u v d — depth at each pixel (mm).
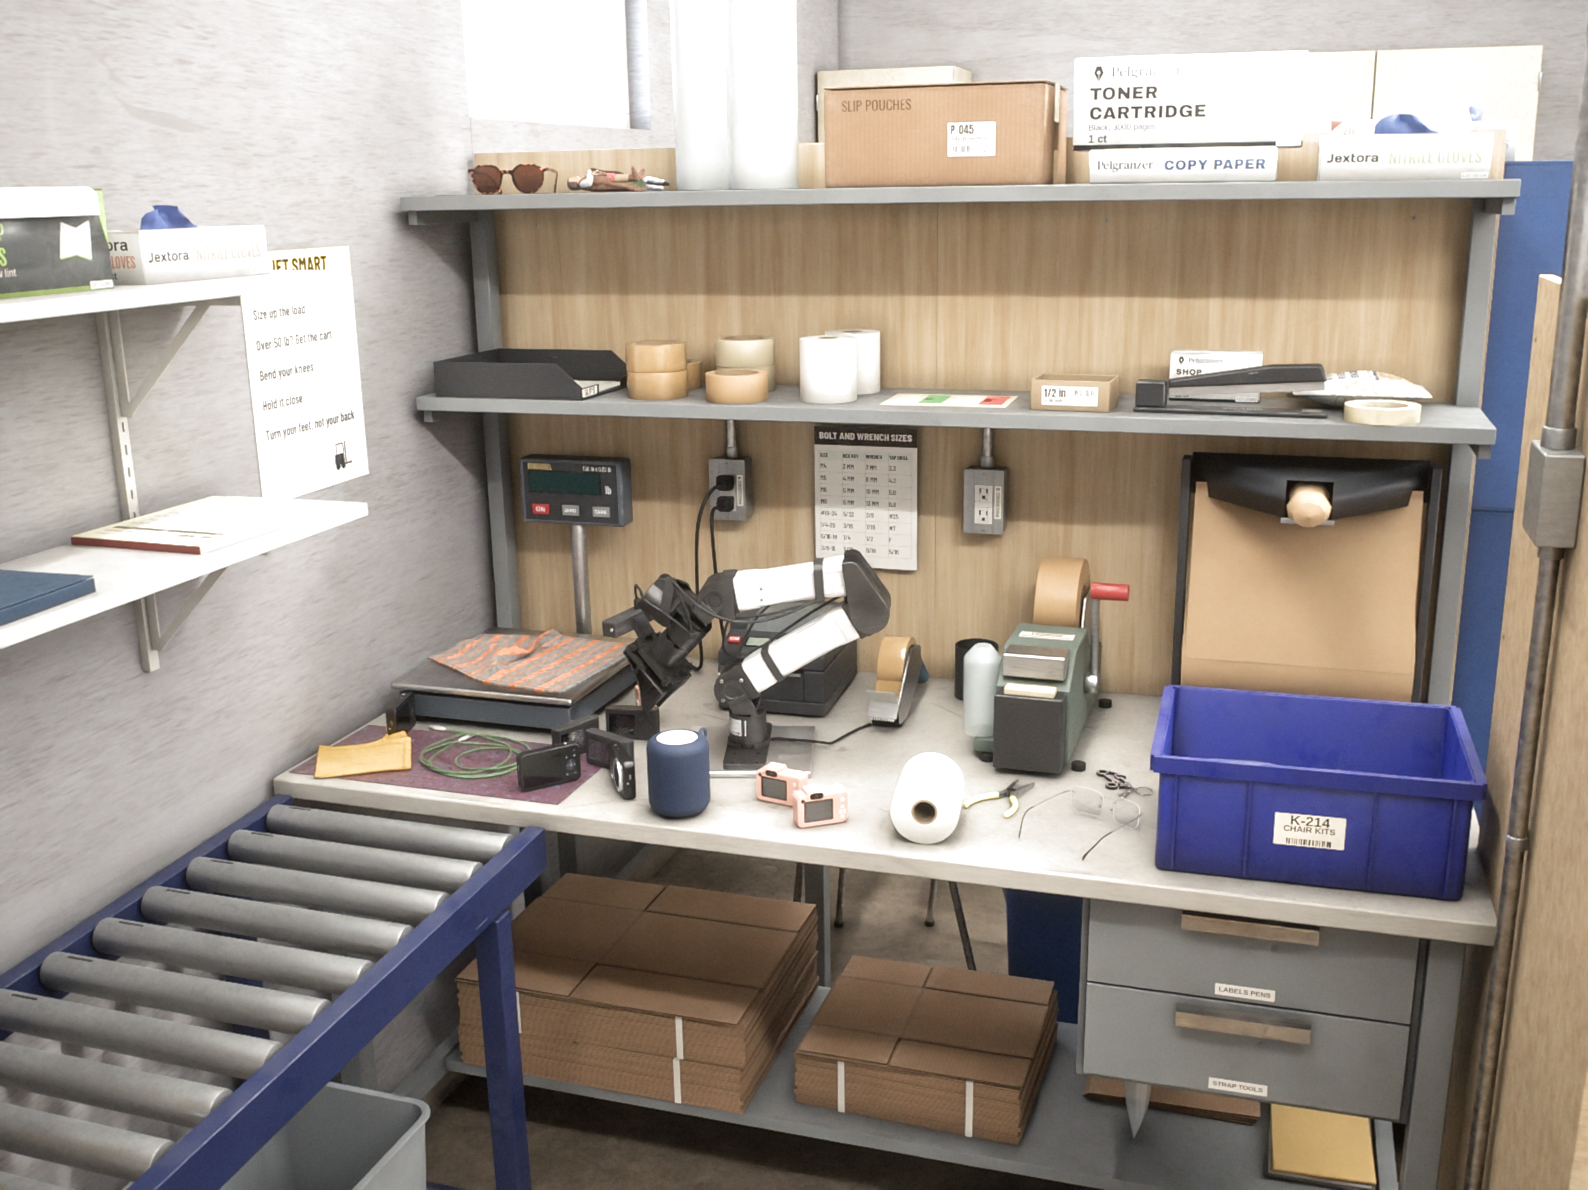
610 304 2926
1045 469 2743
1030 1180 2799
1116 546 2739
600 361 2907
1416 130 2230
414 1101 2223
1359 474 2356
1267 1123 2642
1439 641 2555
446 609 2975
